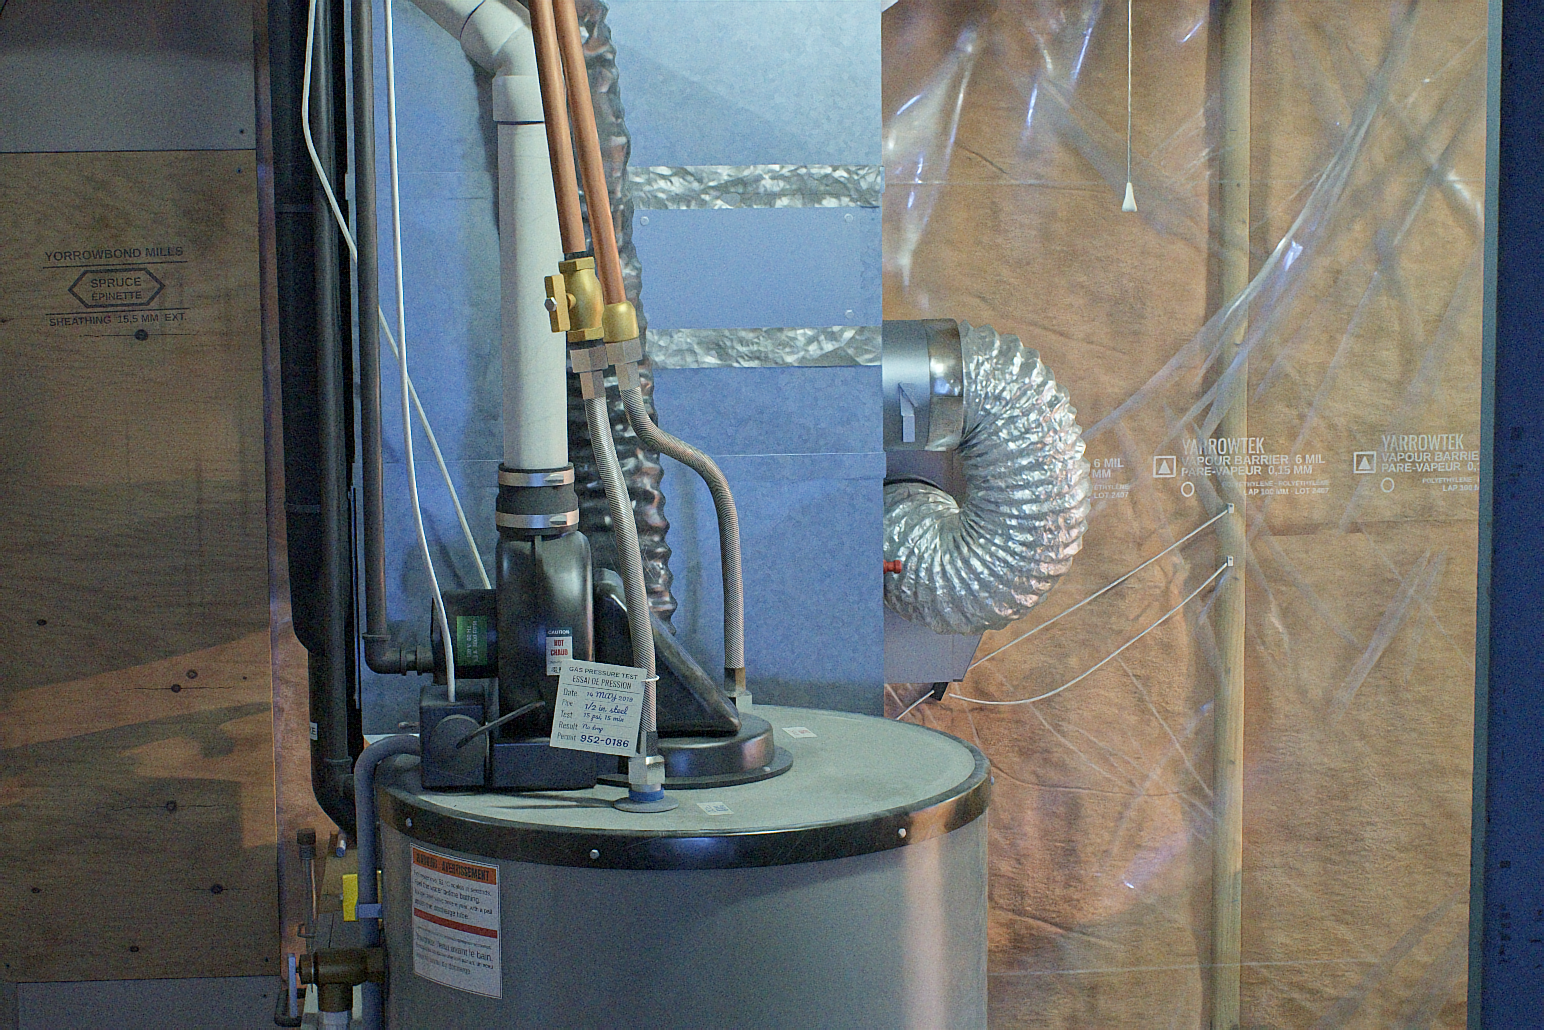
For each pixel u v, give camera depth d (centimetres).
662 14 384.5
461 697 331.2
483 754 327.6
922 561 420.4
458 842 318.9
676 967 313.1
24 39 497.0
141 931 516.9
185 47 499.2
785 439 392.8
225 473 508.2
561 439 331.1
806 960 315.4
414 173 384.7
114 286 502.9
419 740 337.6
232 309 504.9
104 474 506.7
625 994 313.8
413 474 315.1
